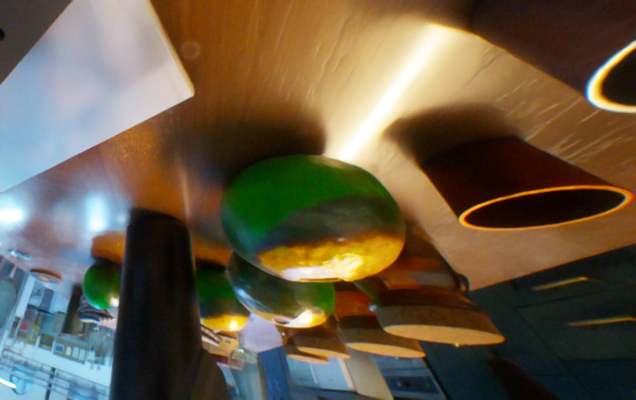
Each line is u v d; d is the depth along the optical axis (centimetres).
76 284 60.4
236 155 15.4
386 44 9.3
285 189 11.4
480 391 107.2
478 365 107.5
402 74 10.0
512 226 11.0
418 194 14.5
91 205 25.4
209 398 7.8
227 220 14.2
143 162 18.1
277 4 9.1
